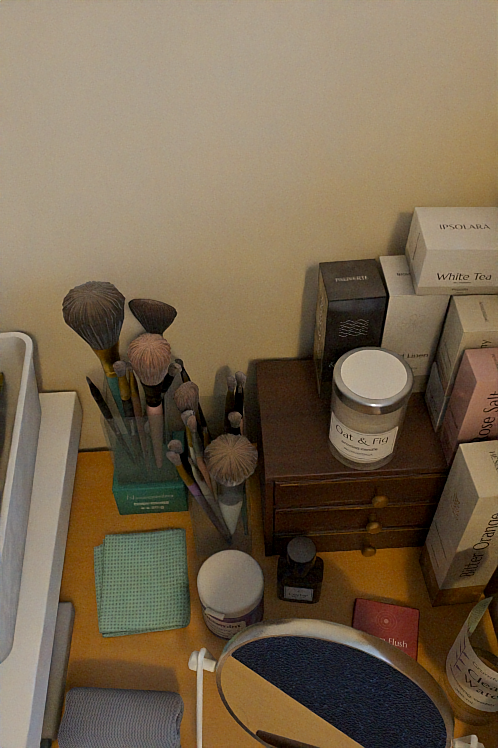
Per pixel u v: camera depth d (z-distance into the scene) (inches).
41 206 21.09
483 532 20.61
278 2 17.09
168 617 24.07
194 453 23.52
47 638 20.68
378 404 19.47
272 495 22.70
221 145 19.90
